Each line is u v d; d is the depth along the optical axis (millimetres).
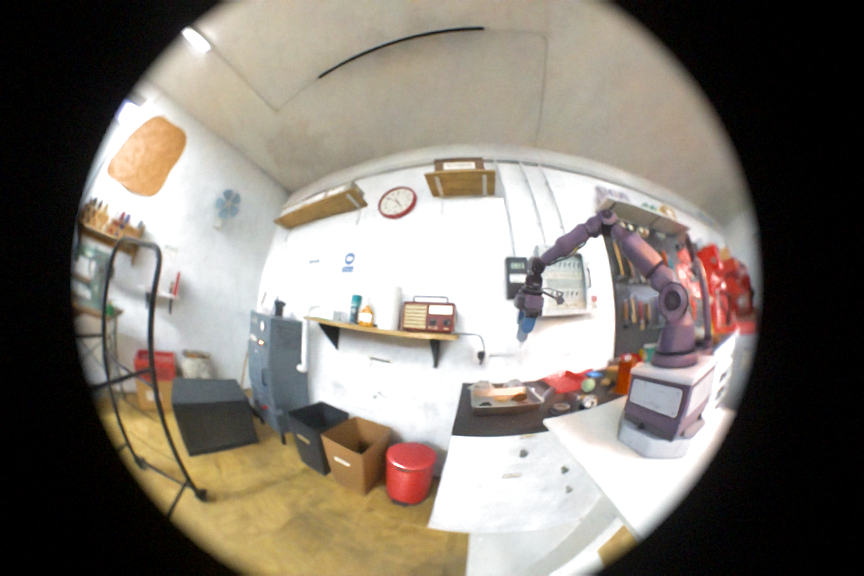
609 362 496
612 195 677
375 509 364
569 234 367
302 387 1057
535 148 1086
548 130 854
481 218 1088
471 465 344
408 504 424
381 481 621
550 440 293
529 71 408
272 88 464
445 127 1146
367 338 1107
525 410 428
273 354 872
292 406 903
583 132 678
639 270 193
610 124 428
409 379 974
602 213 288
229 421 439
